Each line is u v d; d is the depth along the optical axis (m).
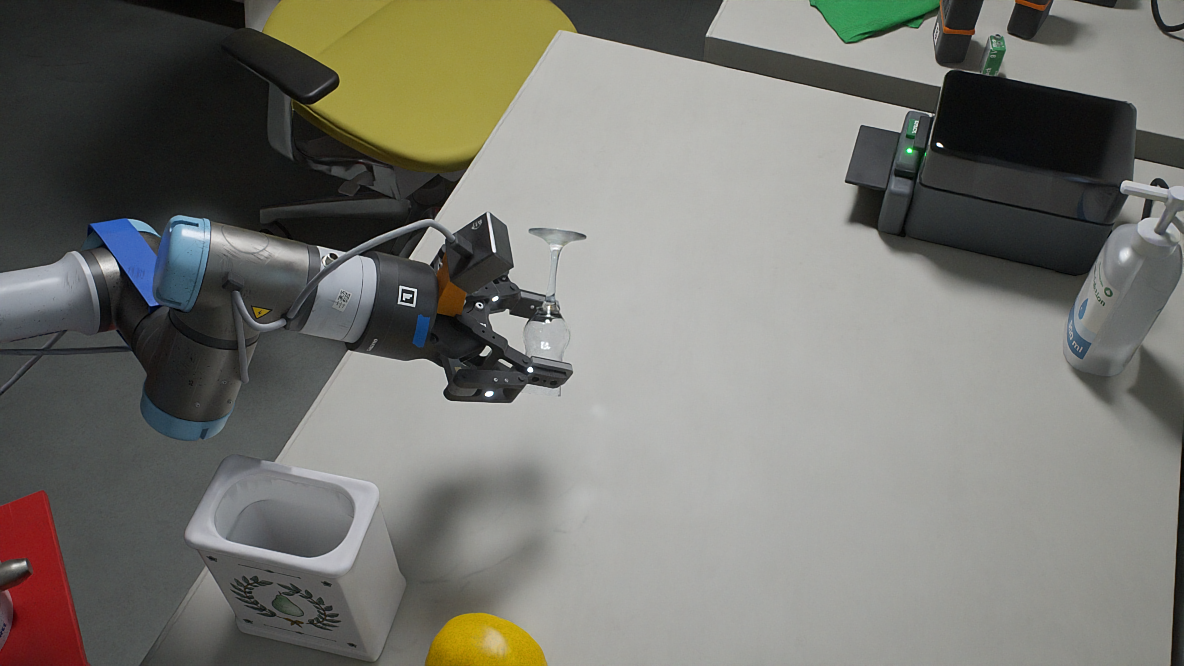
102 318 0.807
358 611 0.778
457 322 0.812
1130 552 0.890
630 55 1.302
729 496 0.925
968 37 1.254
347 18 1.916
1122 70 1.276
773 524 0.908
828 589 0.871
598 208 1.142
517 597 0.869
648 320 1.046
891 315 1.048
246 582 0.775
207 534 0.745
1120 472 0.937
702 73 1.280
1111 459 0.945
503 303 0.880
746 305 1.057
